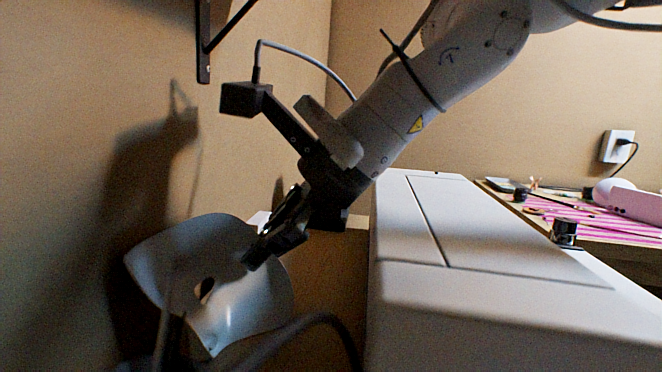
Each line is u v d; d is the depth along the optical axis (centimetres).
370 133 32.5
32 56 20.5
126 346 31.5
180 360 21.2
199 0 37.5
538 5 31.8
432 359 20.6
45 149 21.8
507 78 128.5
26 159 20.7
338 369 33.0
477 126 133.8
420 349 20.6
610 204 98.5
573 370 19.3
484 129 133.6
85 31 23.9
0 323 20.3
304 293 46.1
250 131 58.5
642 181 128.2
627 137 122.9
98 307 27.6
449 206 43.0
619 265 76.6
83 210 25.2
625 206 94.7
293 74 84.4
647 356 18.5
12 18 19.3
